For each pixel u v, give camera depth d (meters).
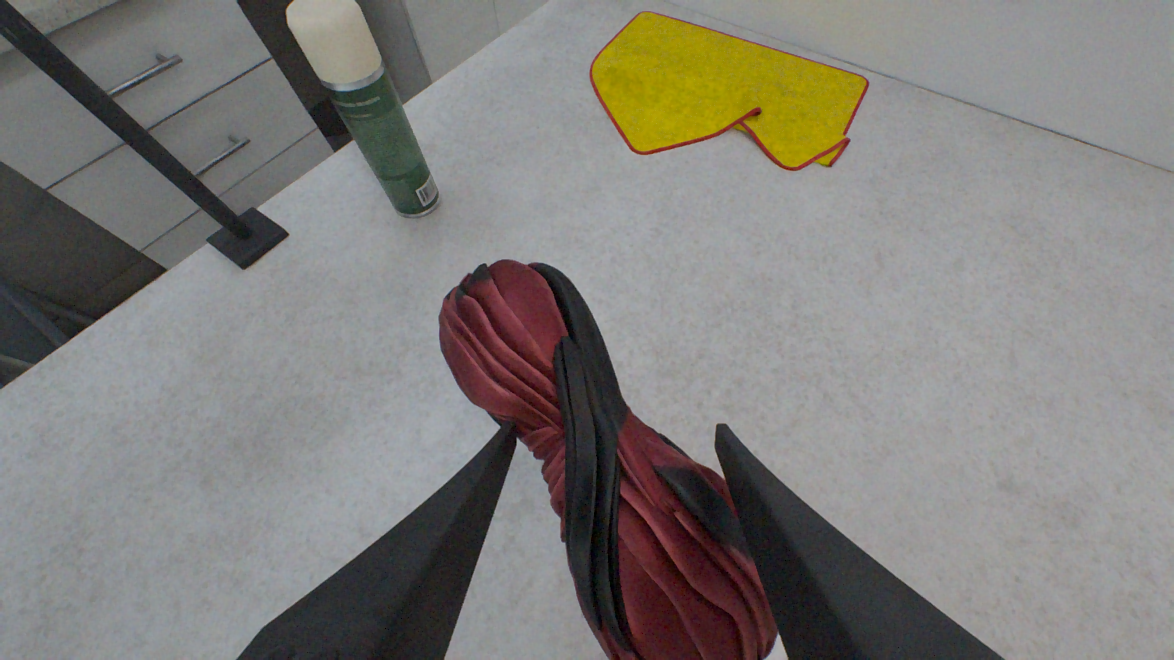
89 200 0.815
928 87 0.593
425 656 0.078
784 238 0.469
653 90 0.577
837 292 0.435
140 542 0.328
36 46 0.281
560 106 0.579
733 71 0.612
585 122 0.563
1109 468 0.352
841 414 0.374
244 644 0.297
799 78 0.604
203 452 0.360
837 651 0.066
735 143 0.543
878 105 0.579
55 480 0.349
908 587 0.072
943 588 0.312
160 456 0.358
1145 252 0.458
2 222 1.109
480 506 0.110
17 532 0.331
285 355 0.403
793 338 0.410
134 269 1.390
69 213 1.206
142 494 0.344
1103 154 0.532
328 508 0.339
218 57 0.875
